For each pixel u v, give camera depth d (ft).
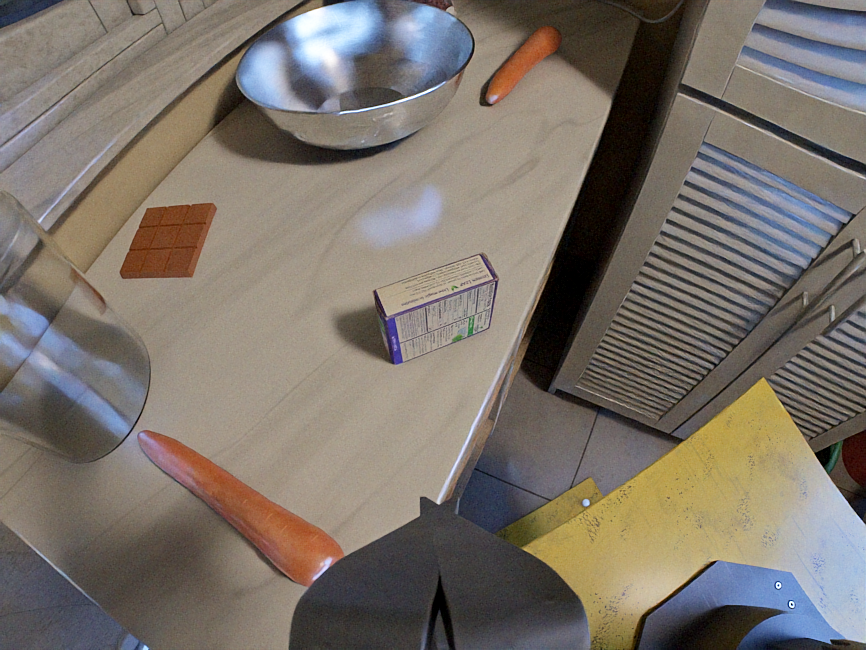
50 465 1.165
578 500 3.779
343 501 1.149
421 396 1.278
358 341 1.357
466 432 1.230
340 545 1.097
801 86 1.294
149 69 1.537
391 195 1.615
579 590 1.209
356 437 1.227
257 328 1.381
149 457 1.192
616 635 1.138
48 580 2.199
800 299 2.025
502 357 1.328
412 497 1.154
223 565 1.063
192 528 1.105
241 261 1.498
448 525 0.352
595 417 4.160
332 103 1.877
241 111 1.892
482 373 1.306
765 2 1.174
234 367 1.322
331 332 1.371
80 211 1.402
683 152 1.780
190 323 1.393
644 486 1.344
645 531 1.279
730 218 1.945
